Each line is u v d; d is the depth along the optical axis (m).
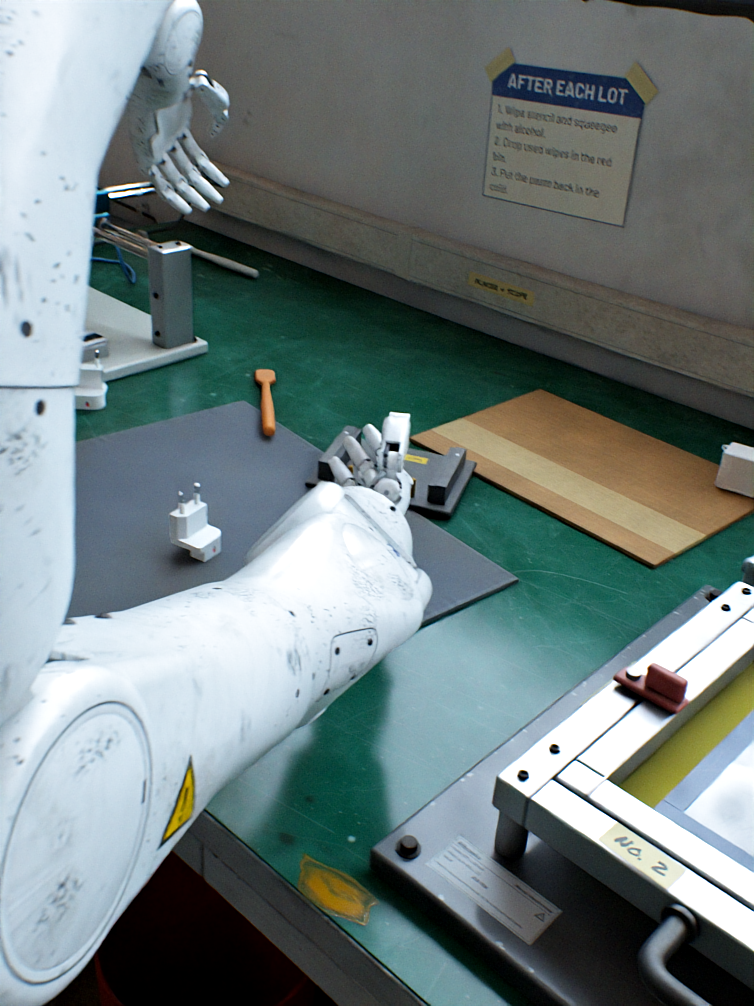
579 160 1.238
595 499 1.016
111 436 1.063
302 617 0.487
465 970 0.575
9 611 0.256
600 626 0.847
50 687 0.280
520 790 0.585
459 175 1.359
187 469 1.015
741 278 1.156
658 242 1.206
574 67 1.209
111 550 0.888
